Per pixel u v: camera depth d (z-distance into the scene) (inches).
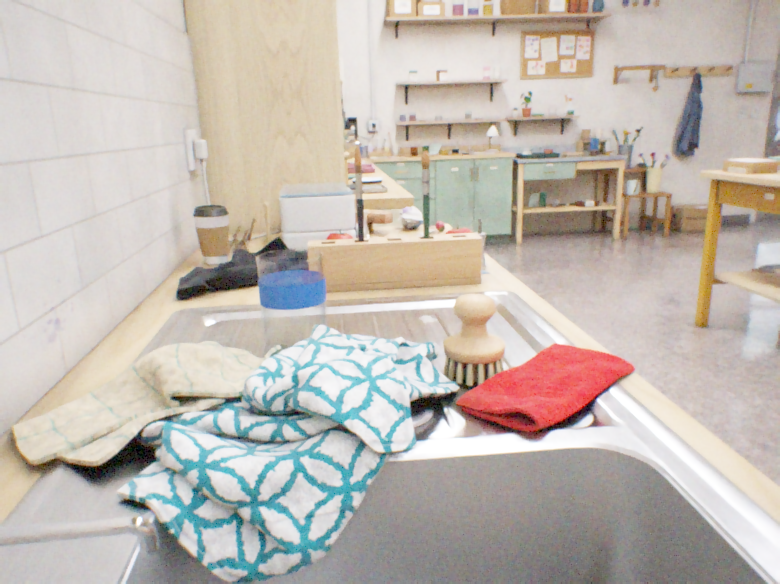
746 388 103.83
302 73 55.79
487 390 22.44
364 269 37.00
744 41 237.21
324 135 57.41
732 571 14.39
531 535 19.41
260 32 54.55
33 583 13.74
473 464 18.69
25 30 23.88
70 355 26.18
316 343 22.59
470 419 21.08
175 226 45.02
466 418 21.16
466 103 233.23
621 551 18.99
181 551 17.36
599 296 159.56
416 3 219.87
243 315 33.22
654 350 121.79
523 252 215.30
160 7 45.60
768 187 111.66
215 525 17.15
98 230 30.10
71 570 14.10
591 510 19.27
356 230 49.75
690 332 131.18
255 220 58.88
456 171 220.03
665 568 17.20
